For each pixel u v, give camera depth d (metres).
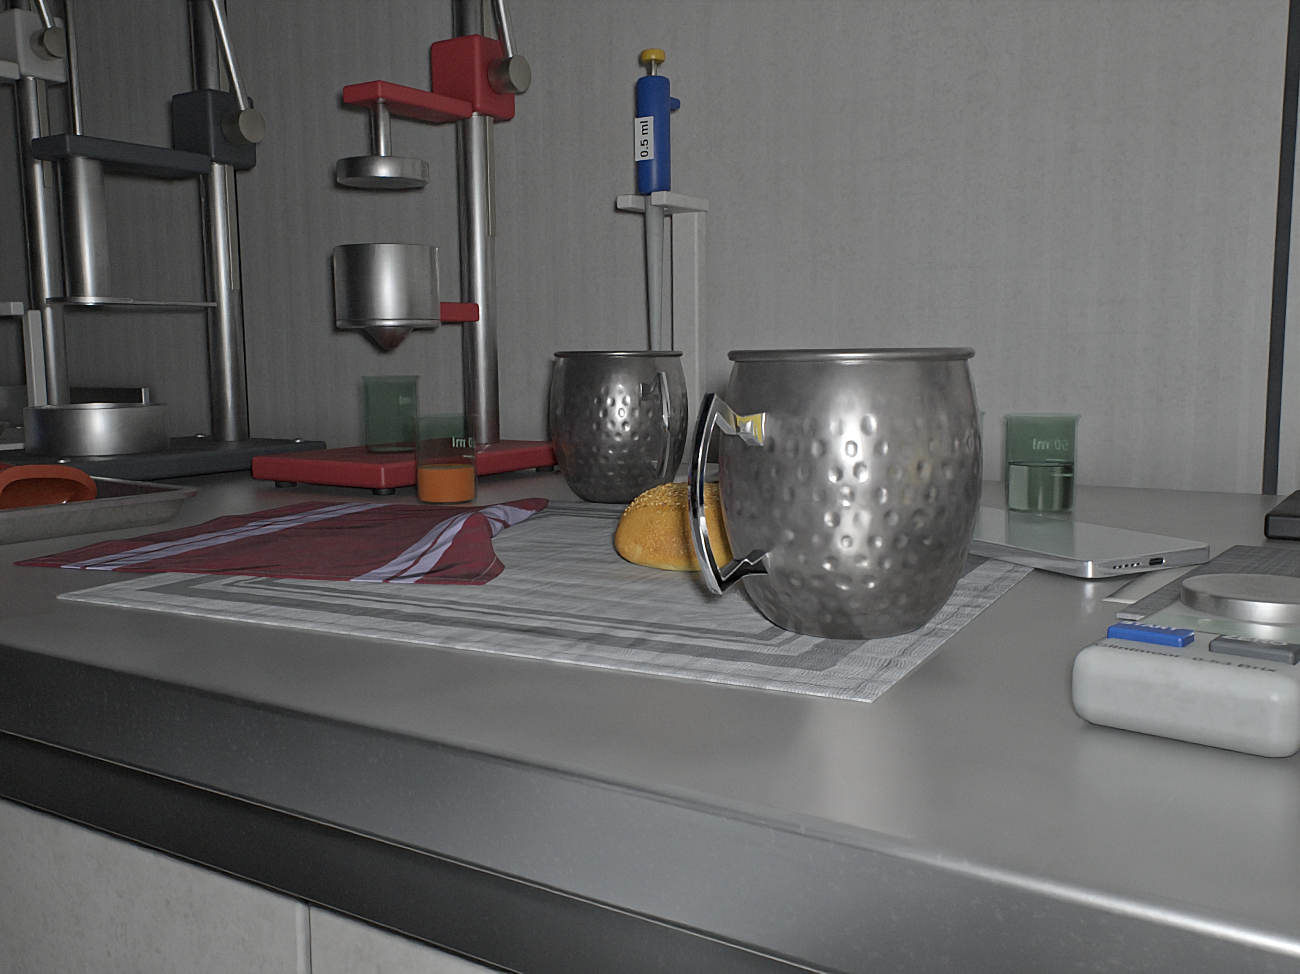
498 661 0.407
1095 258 0.880
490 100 0.990
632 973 0.348
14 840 0.589
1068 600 0.494
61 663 0.426
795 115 0.997
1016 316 0.914
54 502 0.743
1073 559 0.537
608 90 1.095
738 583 0.530
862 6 0.957
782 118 1.004
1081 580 0.535
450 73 0.992
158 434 0.981
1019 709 0.348
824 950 0.269
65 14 0.952
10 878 0.594
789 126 1.001
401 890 0.397
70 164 0.952
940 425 0.401
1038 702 0.355
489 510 0.665
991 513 0.672
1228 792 0.284
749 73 1.016
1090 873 0.241
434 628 0.452
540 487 0.913
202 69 1.047
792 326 1.017
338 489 0.914
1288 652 0.312
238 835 0.442
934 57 0.930
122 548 0.642
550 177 1.140
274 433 1.391
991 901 0.246
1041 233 0.899
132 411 0.957
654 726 0.335
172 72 1.424
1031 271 0.905
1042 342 0.906
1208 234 0.838
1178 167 0.844
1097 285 0.881
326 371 1.334
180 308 1.461
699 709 0.351
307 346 1.346
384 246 0.902
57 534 0.688
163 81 1.435
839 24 0.969
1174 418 0.861
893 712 0.346
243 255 1.389
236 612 0.484
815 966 0.271
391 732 0.339
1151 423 0.870
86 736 0.421
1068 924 0.238
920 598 0.414
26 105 1.187
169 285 1.468
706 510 0.556
